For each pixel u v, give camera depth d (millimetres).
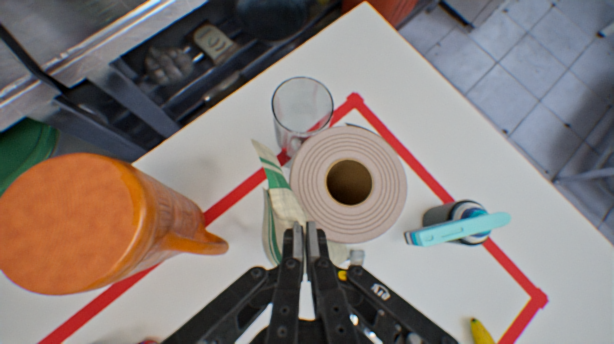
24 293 361
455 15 1426
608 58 1503
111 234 205
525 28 1490
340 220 190
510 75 1409
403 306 112
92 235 204
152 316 371
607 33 1495
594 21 1554
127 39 322
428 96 493
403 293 412
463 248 437
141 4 307
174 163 419
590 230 467
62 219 204
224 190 418
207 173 421
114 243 204
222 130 439
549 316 427
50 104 332
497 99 1367
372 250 421
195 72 1080
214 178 421
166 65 974
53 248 199
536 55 1456
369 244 423
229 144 435
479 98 1358
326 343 96
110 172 215
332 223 189
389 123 473
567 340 421
